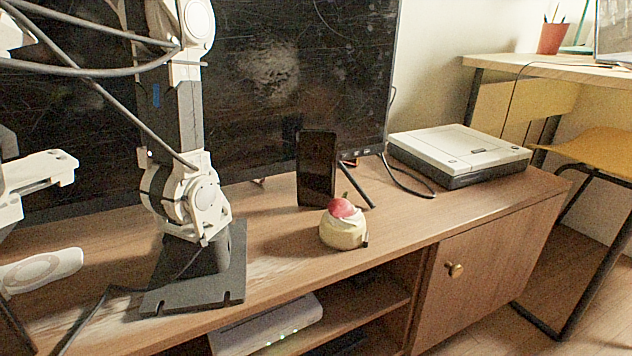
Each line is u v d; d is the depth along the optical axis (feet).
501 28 3.342
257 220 1.828
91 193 1.489
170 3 0.930
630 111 3.746
